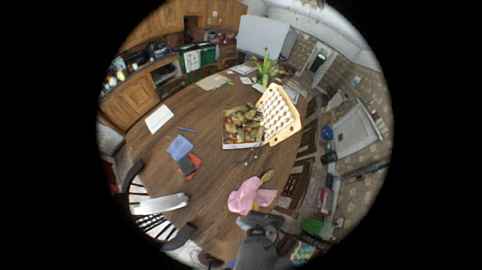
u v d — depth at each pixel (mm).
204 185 400
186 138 519
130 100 781
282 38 1379
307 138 682
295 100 987
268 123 509
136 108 946
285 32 1244
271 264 54
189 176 397
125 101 696
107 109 425
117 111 610
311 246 311
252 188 422
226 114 585
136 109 953
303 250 294
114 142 607
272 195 417
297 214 282
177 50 1164
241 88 905
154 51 794
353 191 650
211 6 878
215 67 1004
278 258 67
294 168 1288
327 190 985
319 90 3581
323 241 382
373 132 599
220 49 1819
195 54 1334
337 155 1247
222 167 474
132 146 371
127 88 648
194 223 273
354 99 1477
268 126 514
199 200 351
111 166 440
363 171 658
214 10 1006
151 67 851
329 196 900
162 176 359
